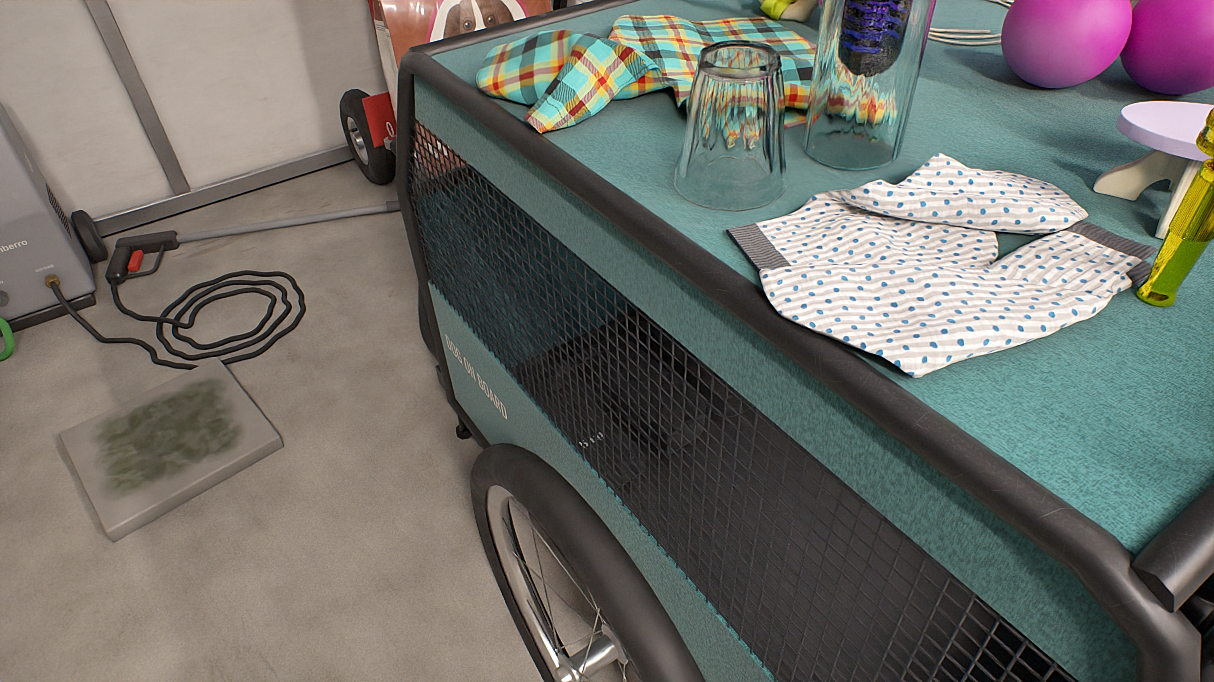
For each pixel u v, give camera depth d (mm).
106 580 1205
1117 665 314
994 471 326
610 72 599
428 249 972
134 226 1995
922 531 383
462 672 1071
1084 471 333
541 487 689
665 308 513
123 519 1254
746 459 1076
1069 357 388
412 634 1117
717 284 438
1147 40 577
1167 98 608
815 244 462
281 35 1968
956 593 910
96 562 1231
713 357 486
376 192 2102
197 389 1481
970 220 456
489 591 1165
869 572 935
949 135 574
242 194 2110
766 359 438
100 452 1369
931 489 366
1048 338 399
